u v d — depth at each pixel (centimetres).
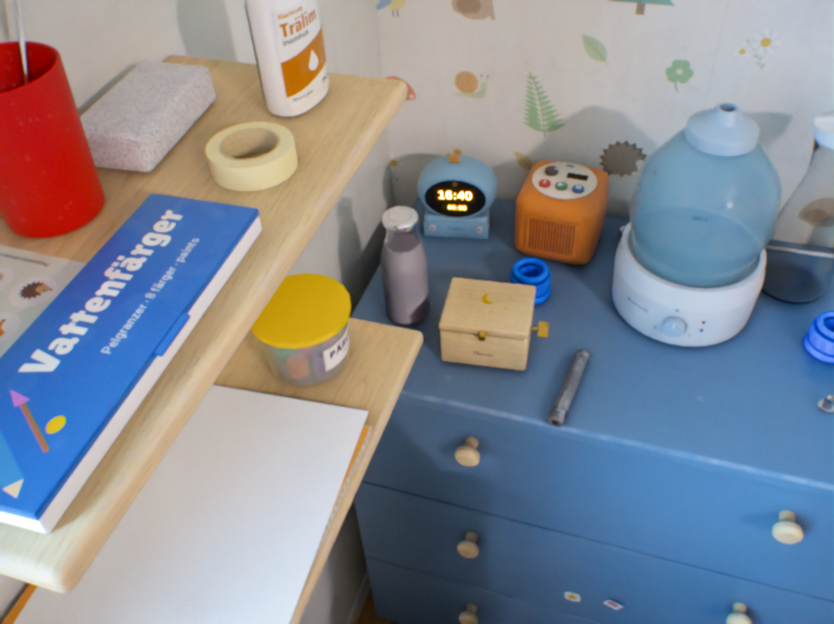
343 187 53.2
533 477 103.6
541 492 105.4
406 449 108.6
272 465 69.1
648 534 104.2
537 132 117.7
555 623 130.0
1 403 36.3
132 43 63.2
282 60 54.9
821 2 93.6
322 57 58.3
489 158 123.5
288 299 75.6
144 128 52.2
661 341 101.2
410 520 121.8
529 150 120.2
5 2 50.6
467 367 99.3
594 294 108.3
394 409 103.1
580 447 96.2
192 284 42.0
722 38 100.0
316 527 64.3
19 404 36.2
